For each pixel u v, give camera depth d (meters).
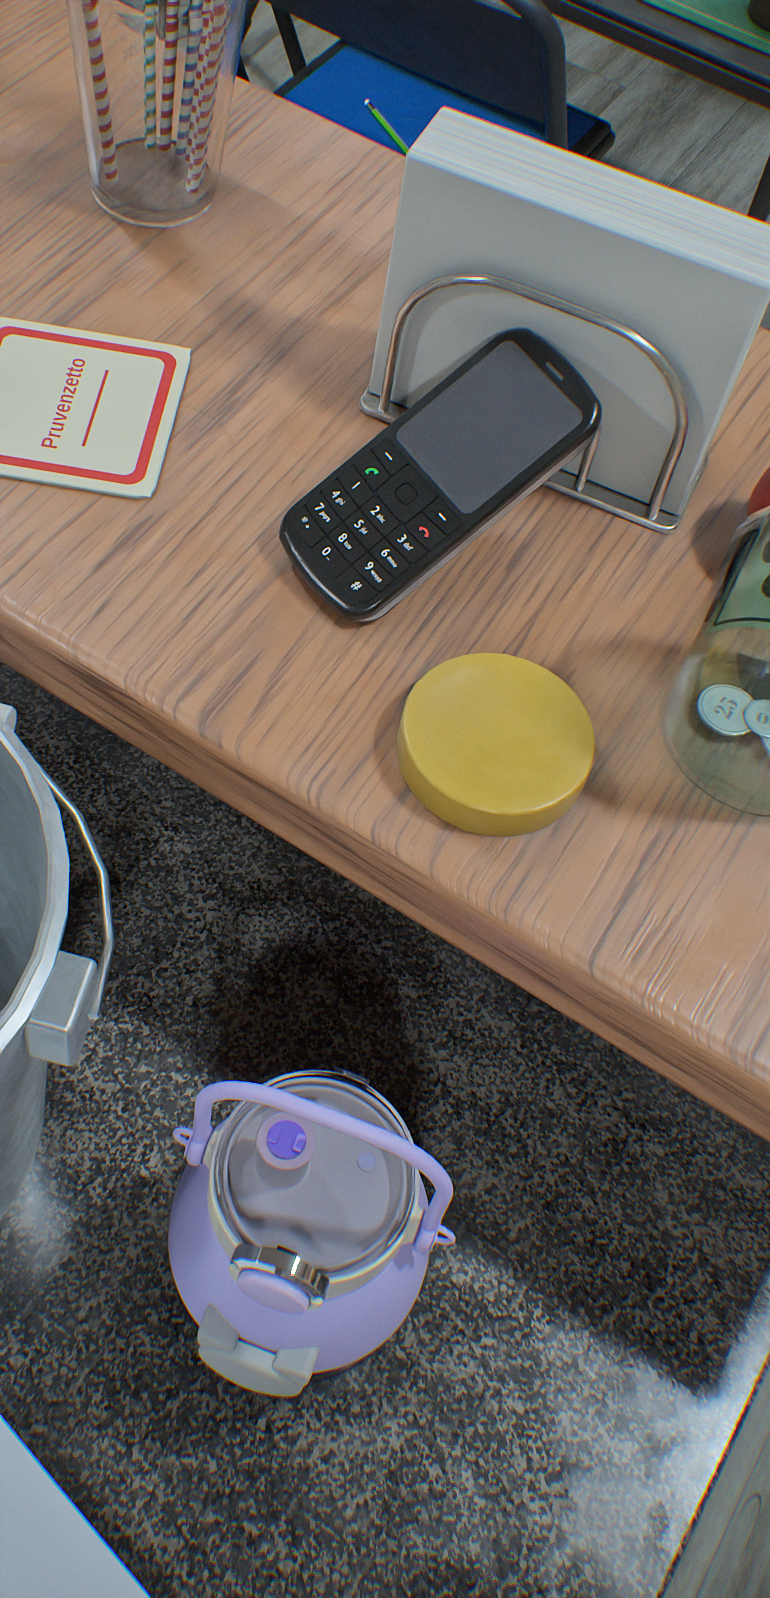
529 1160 0.673
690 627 0.649
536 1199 0.664
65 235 0.756
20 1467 0.573
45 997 0.514
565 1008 0.577
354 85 1.911
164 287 0.741
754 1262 0.656
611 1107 0.691
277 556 0.651
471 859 0.575
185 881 0.736
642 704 0.624
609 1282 0.646
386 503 0.631
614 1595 0.579
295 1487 0.591
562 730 0.594
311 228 0.776
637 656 0.638
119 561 0.642
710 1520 1.439
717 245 0.591
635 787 0.601
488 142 0.615
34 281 0.735
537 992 0.581
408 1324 0.629
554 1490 0.598
